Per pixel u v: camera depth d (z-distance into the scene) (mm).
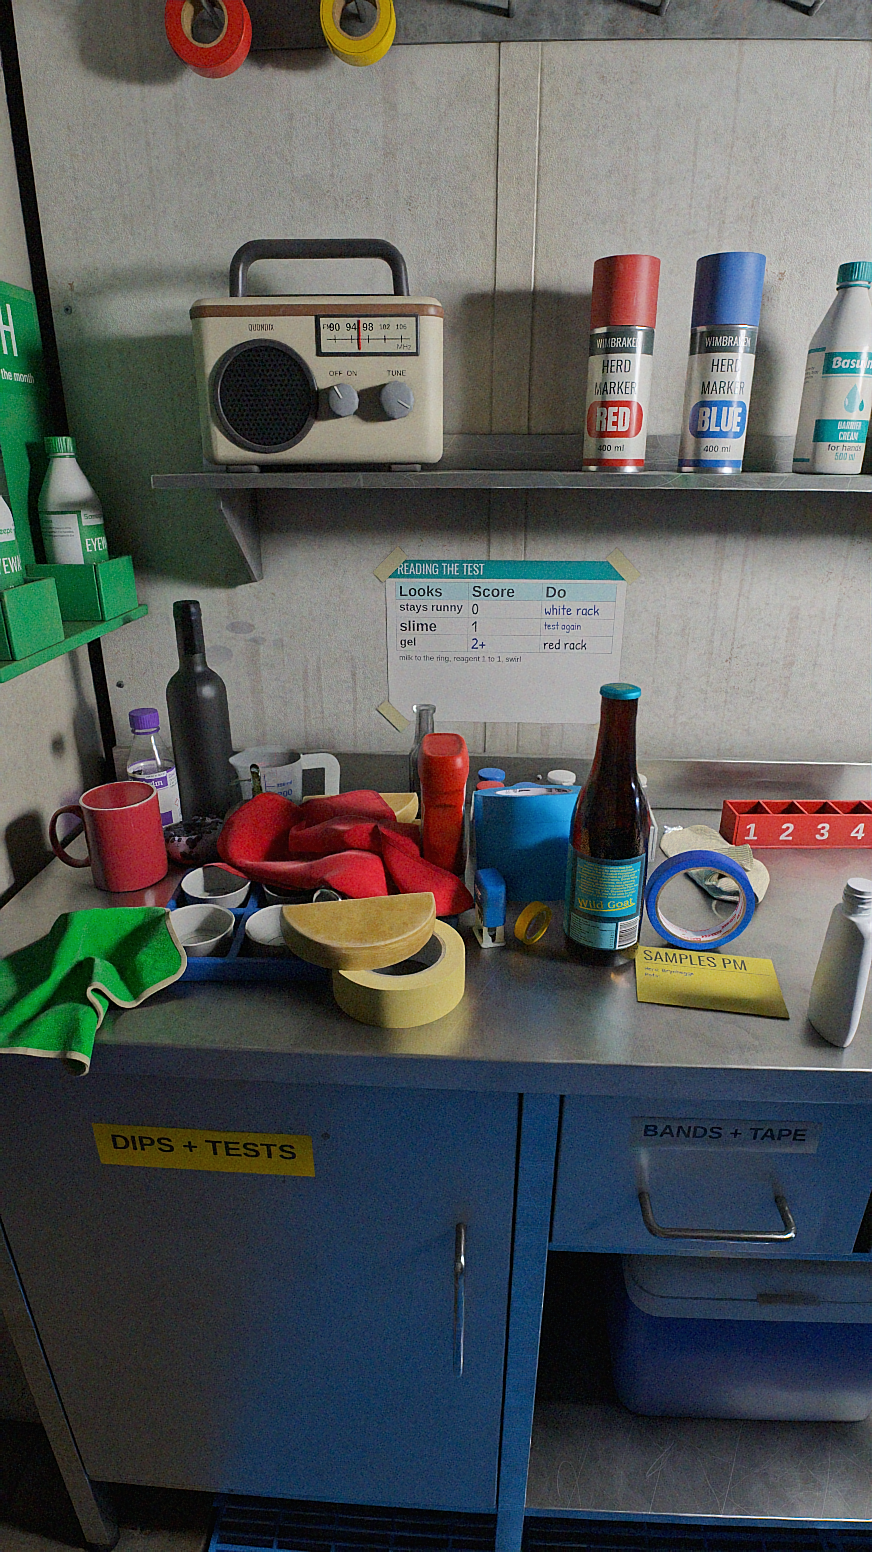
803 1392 960
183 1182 722
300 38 787
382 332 762
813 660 1002
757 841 939
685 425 814
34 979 702
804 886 860
